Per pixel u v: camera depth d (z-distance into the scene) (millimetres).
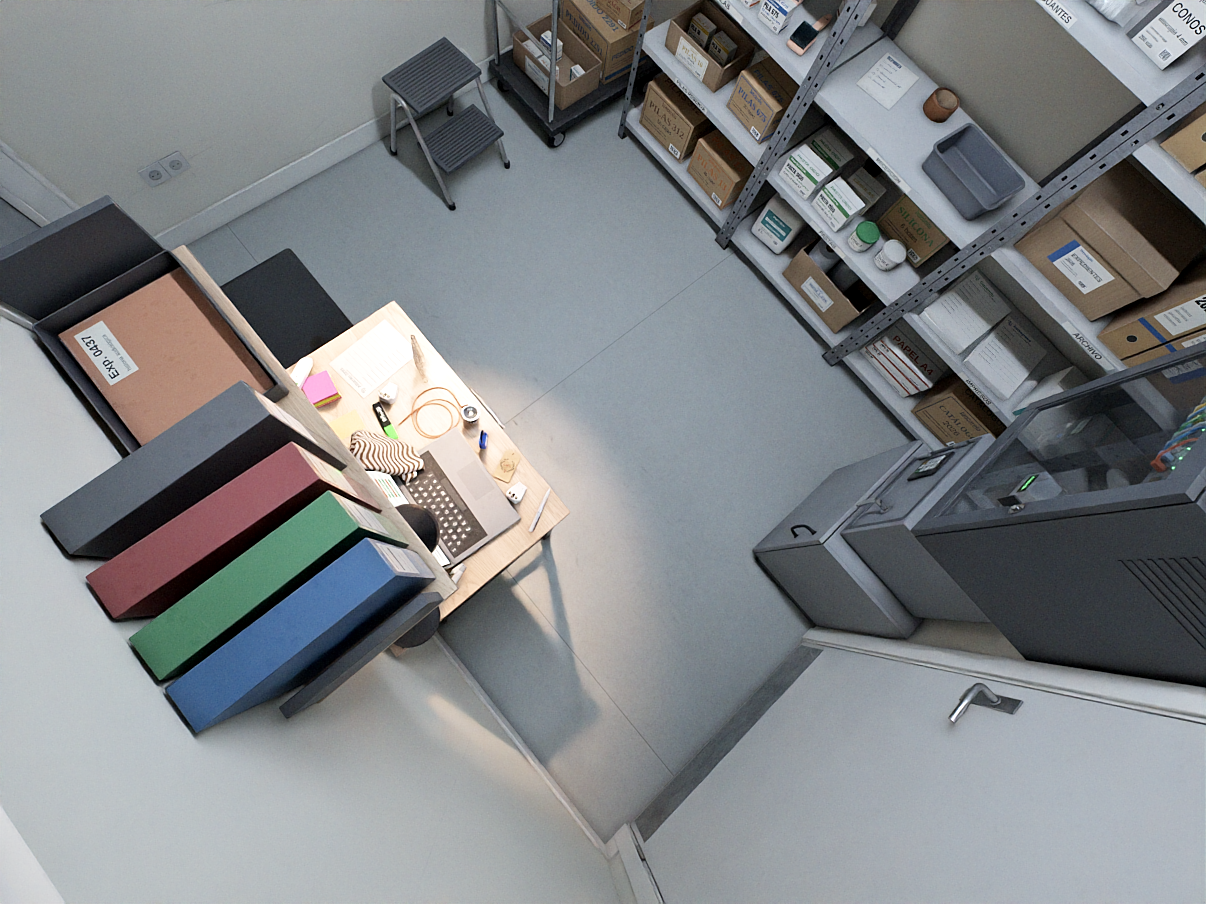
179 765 558
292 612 639
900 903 1058
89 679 536
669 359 2528
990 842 1033
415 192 2554
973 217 1770
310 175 2490
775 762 1725
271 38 1944
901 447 1998
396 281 2439
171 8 1689
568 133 2744
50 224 862
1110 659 1124
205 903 475
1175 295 1510
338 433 1523
